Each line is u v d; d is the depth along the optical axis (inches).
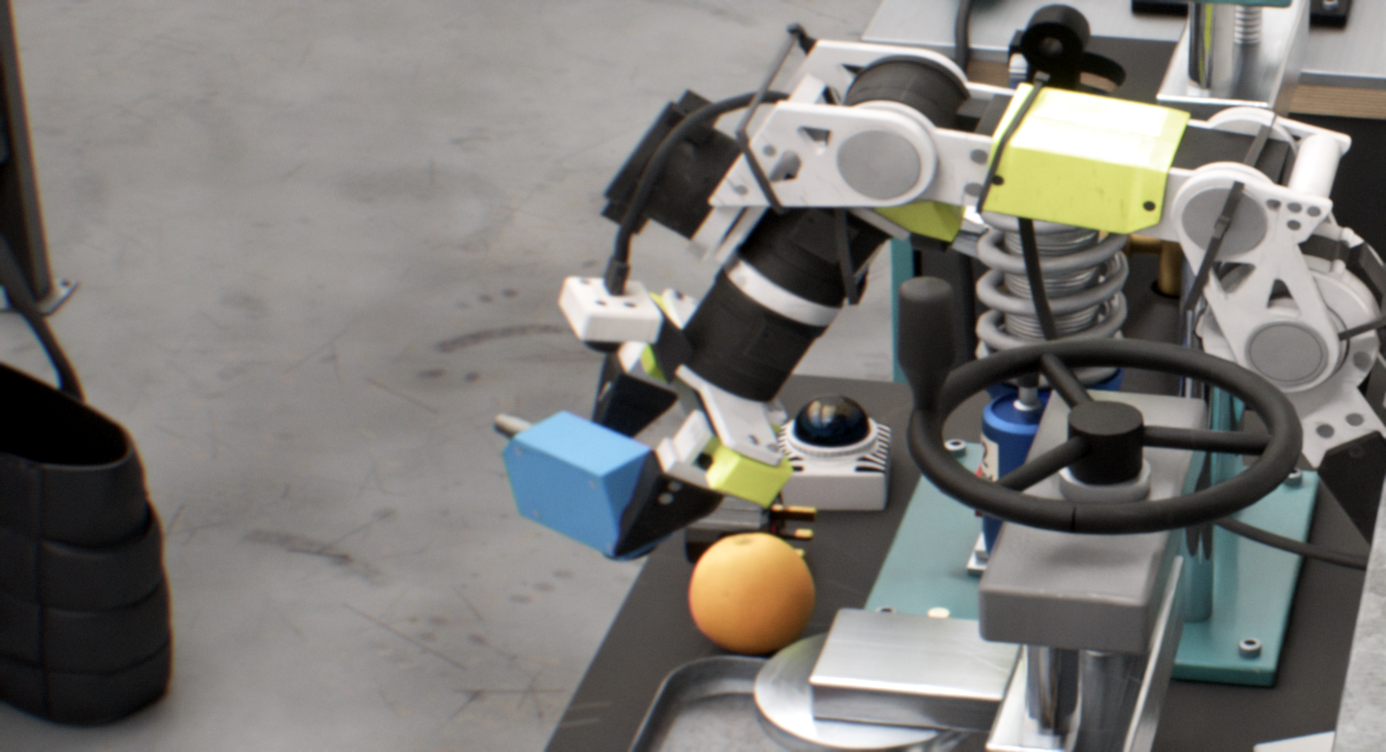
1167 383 90.16
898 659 58.76
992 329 74.86
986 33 95.65
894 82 62.56
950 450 81.64
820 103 172.50
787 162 63.53
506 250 157.05
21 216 148.01
